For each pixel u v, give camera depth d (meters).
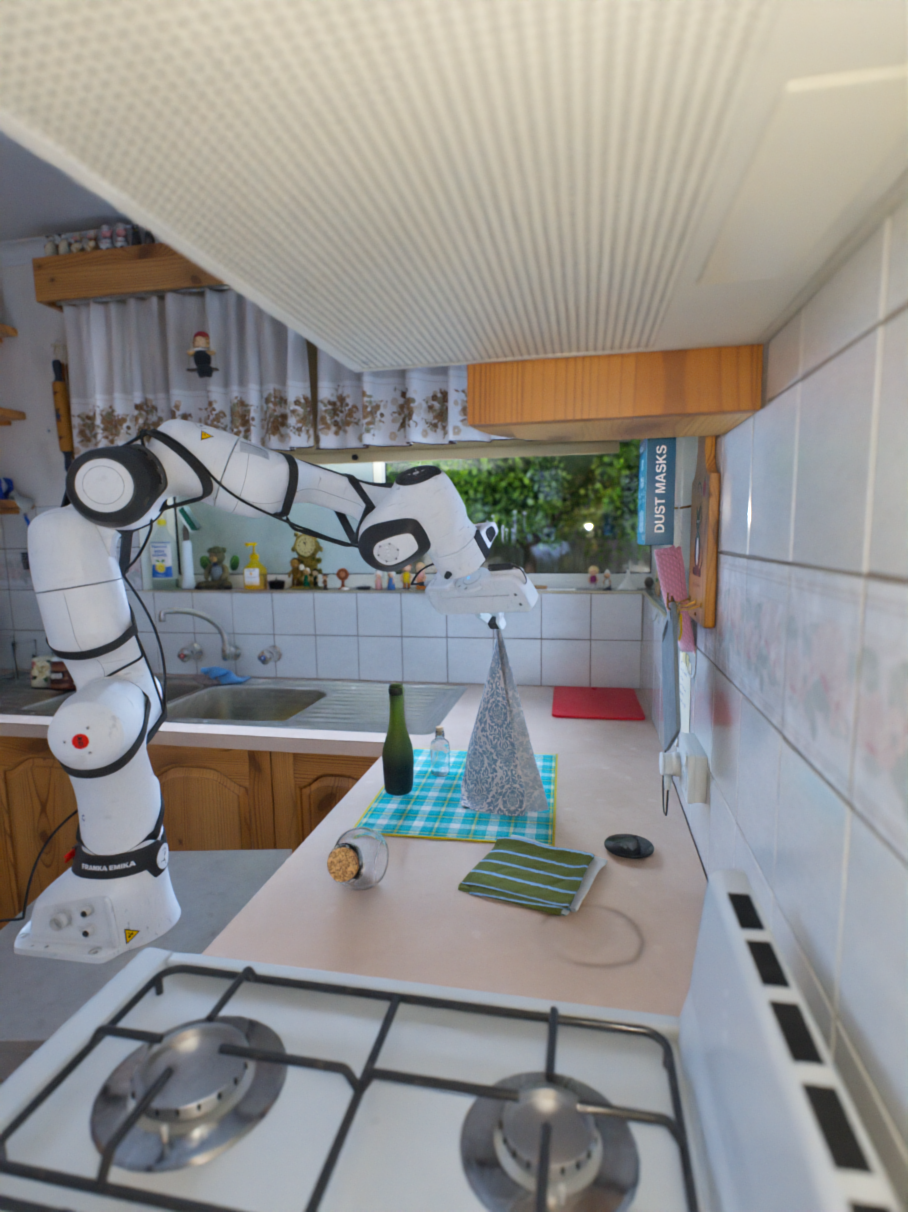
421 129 0.294
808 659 0.514
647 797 1.205
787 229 0.391
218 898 1.061
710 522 0.864
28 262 2.258
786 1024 0.402
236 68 0.253
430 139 0.301
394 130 0.294
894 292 0.378
